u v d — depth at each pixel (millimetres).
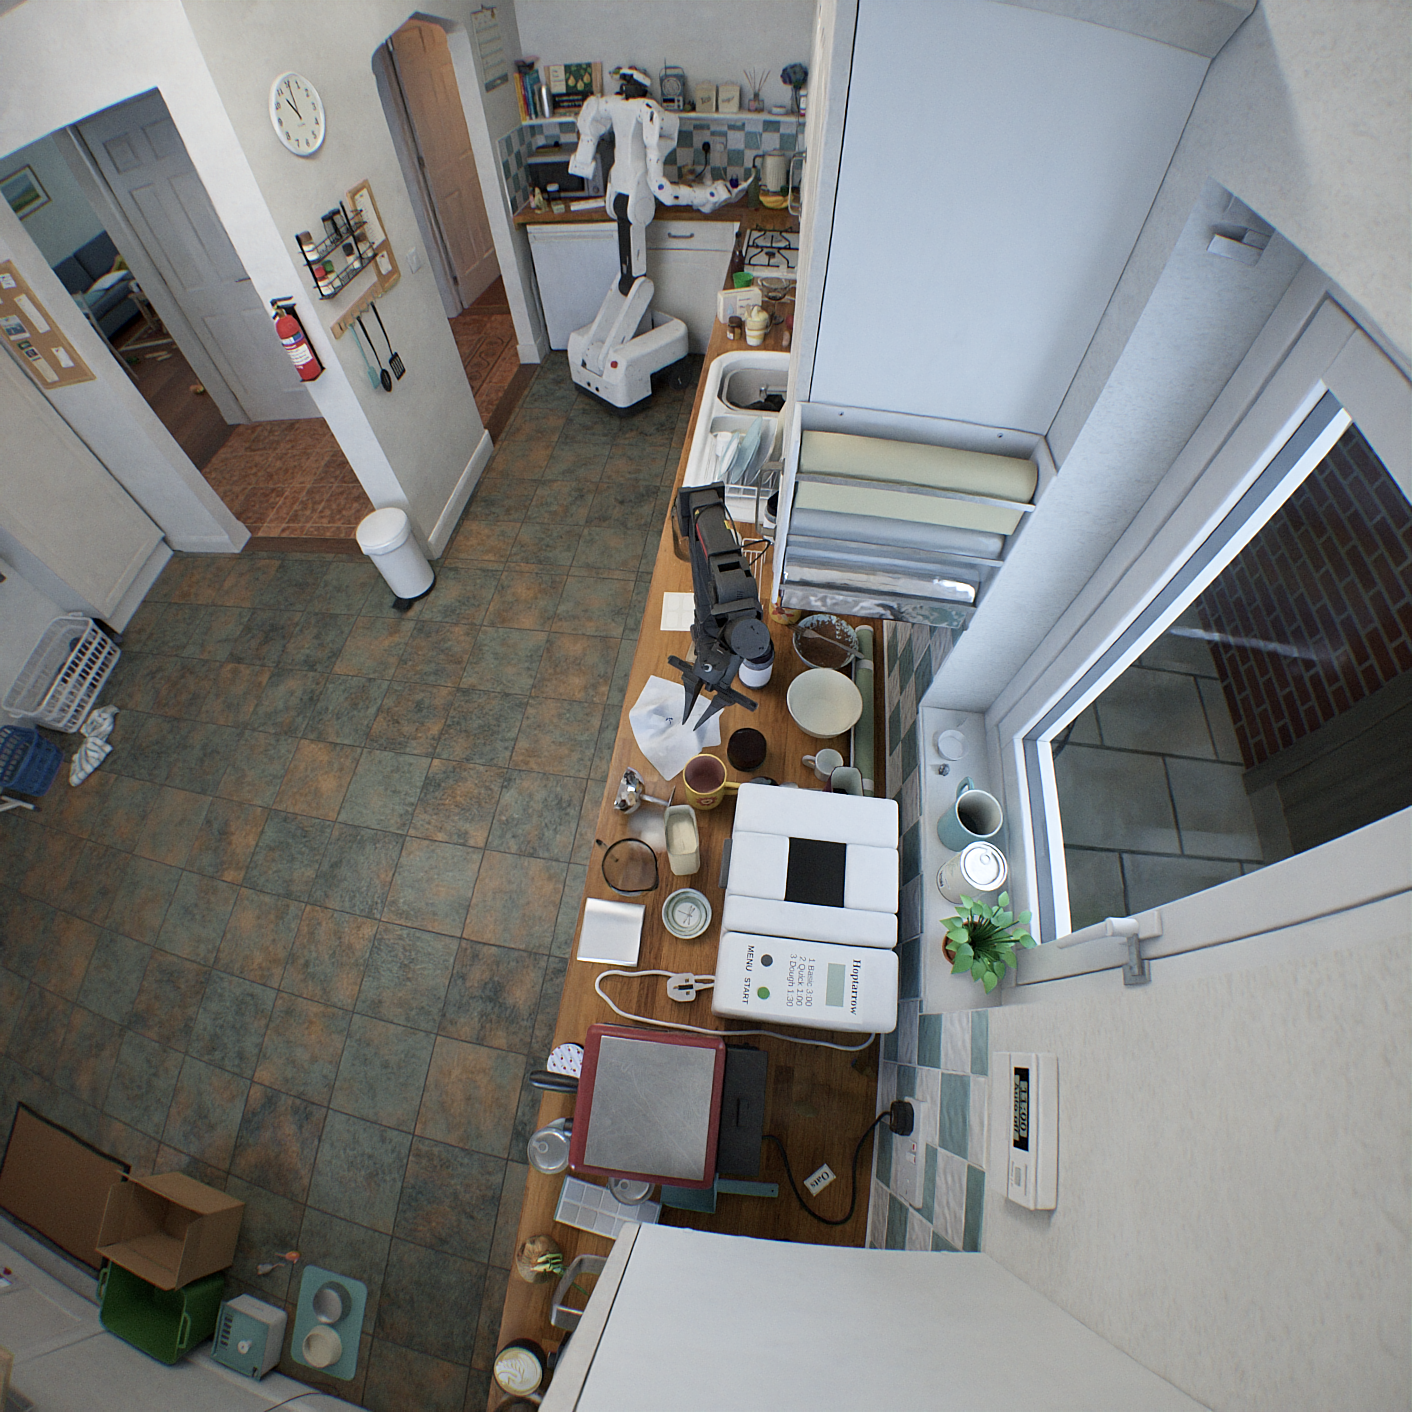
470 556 2830
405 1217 1568
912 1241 696
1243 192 297
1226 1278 241
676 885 1172
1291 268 364
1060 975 712
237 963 1938
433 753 2332
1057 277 491
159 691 2522
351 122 1588
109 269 4591
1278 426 413
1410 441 284
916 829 1026
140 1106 1674
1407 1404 117
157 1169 1577
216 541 2870
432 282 2337
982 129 394
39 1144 1562
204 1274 1331
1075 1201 406
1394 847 293
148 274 2567
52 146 3640
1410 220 180
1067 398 596
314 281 1672
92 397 2026
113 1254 1226
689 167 2938
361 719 2414
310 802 2240
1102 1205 372
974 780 1032
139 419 2166
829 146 434
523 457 3177
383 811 2219
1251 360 434
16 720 2346
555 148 2792
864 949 842
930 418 660
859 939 846
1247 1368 201
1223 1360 218
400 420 2340
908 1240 710
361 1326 1395
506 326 3933
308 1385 1293
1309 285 352
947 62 355
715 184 2480
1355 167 204
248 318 2861
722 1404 253
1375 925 296
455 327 3976
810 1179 918
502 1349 750
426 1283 1476
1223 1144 279
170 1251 1375
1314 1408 155
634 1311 355
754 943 846
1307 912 360
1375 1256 163
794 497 802
